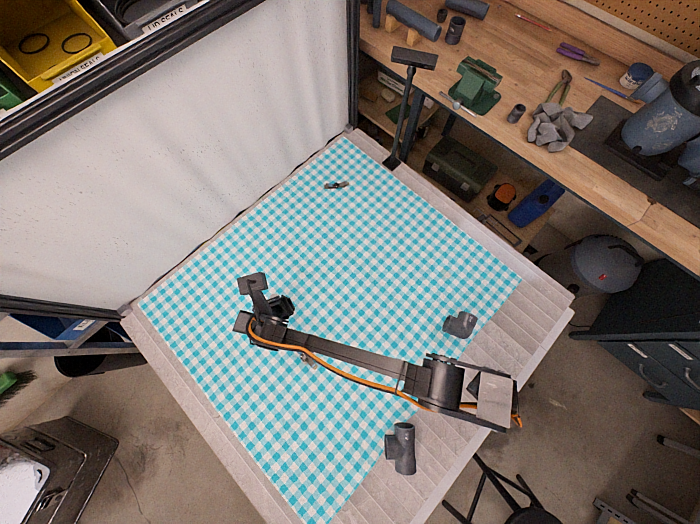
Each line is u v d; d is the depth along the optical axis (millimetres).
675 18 842
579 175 841
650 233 796
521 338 859
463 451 765
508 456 1372
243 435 772
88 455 1225
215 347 847
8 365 1138
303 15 650
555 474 1347
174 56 521
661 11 851
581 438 1396
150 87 528
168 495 1321
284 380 817
